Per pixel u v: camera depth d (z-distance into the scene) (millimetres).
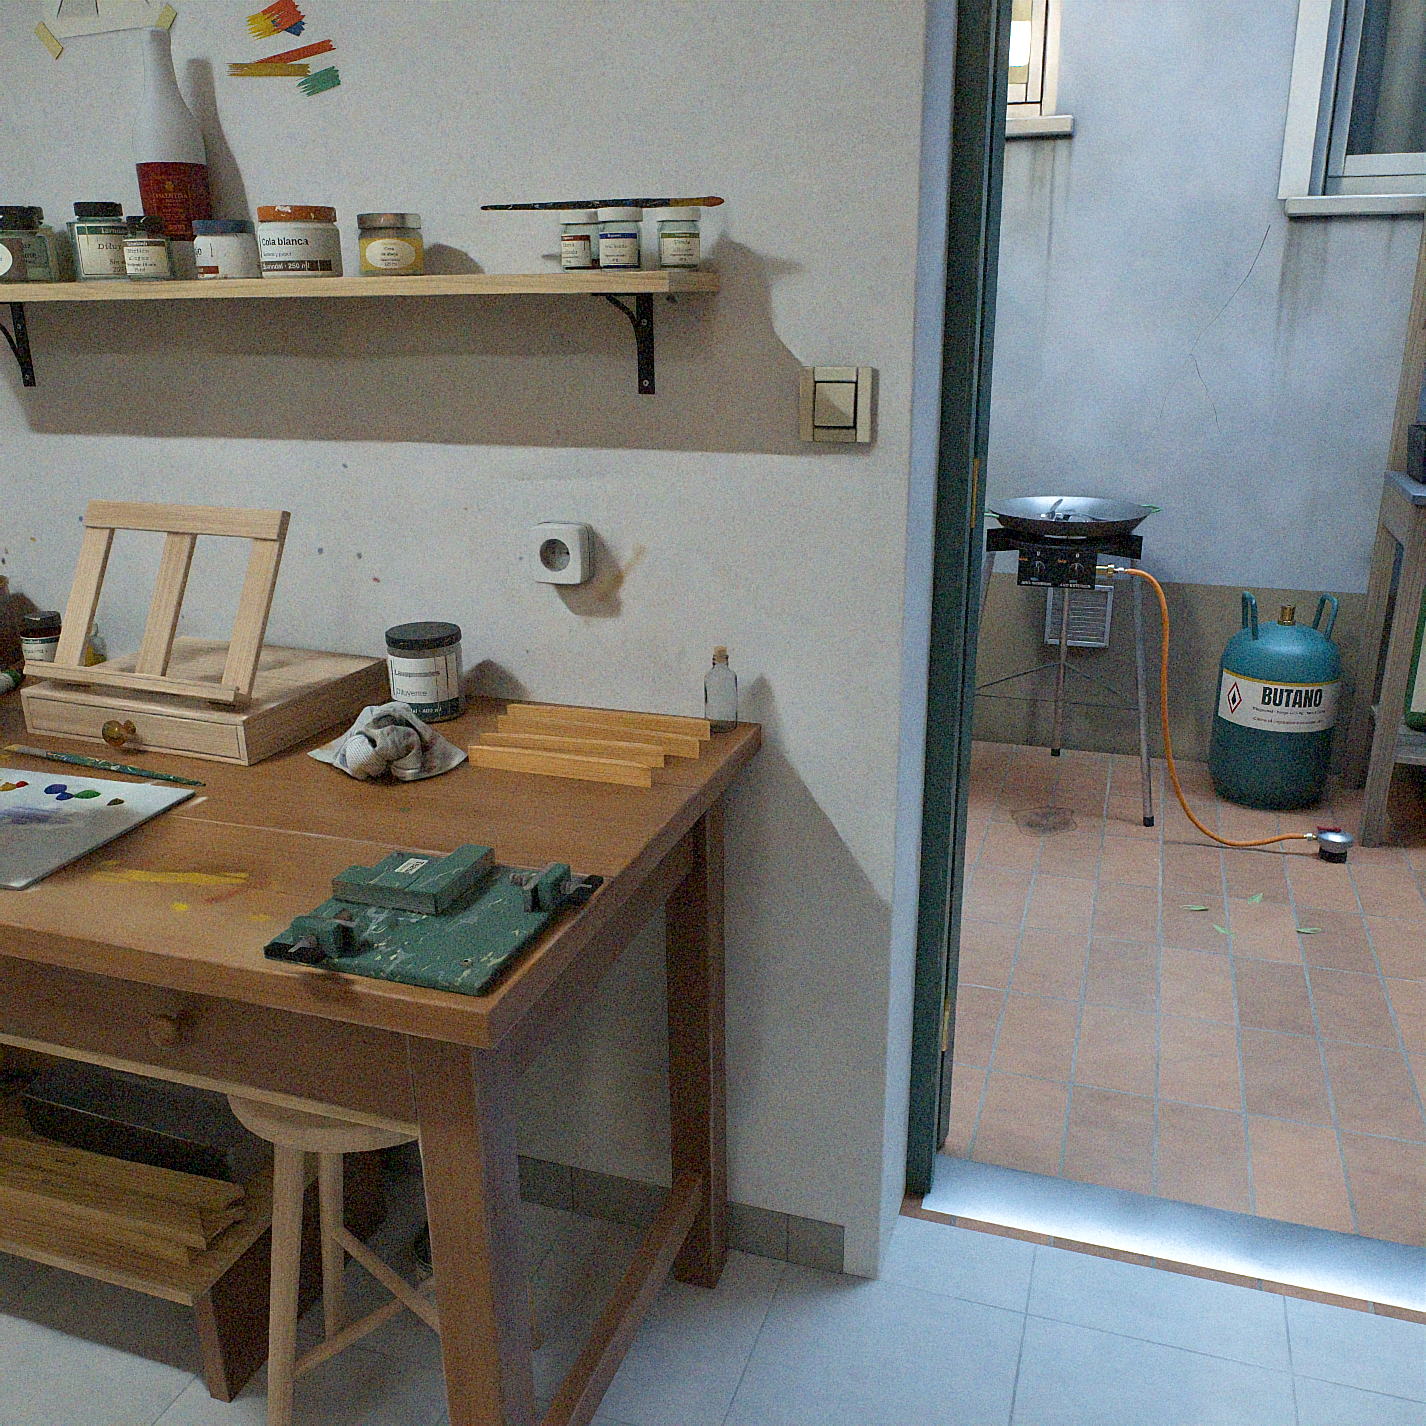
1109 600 3624
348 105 1495
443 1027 958
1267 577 3476
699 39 1347
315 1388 1601
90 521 1569
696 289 1350
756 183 1373
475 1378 1124
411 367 1572
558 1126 1870
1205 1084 2194
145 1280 1495
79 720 1517
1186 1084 2195
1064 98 3281
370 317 1569
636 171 1411
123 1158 1699
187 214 1532
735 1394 1586
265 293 1426
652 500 1524
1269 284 3260
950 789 1721
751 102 1350
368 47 1466
